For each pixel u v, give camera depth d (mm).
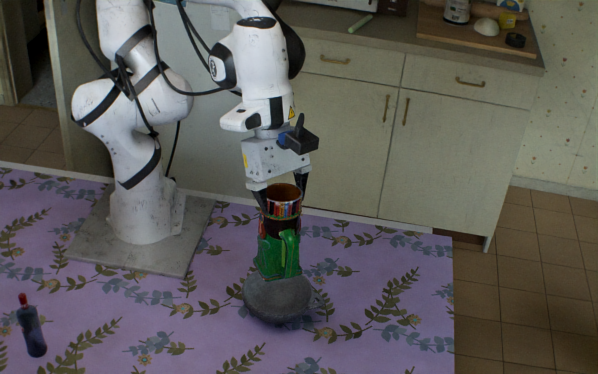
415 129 2553
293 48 1205
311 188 2790
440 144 2577
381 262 1594
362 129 2587
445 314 1480
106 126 1336
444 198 2726
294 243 1211
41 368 1245
